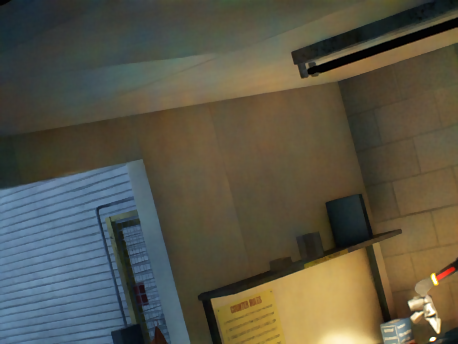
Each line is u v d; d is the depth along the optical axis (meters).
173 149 5.247
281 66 4.687
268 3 3.003
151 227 5.126
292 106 5.945
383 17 3.926
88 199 7.734
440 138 5.894
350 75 6.075
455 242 5.930
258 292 5.467
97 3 2.410
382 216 6.216
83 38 2.791
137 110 4.942
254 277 5.339
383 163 6.159
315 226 5.882
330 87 6.221
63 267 8.029
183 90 4.621
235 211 5.465
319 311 5.768
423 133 5.964
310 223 5.857
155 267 5.148
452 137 5.844
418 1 3.733
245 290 5.046
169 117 5.270
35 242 8.205
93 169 4.901
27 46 2.691
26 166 4.615
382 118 6.118
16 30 2.462
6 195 8.369
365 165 6.242
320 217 5.927
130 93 4.231
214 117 5.493
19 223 8.303
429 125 5.926
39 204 8.098
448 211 5.927
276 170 5.747
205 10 2.857
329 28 3.850
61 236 7.990
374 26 3.987
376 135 6.163
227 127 5.546
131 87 4.062
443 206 5.947
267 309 5.482
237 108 5.628
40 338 8.362
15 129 4.408
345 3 3.365
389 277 6.244
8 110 3.777
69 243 7.940
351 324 5.936
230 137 5.547
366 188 6.260
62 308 8.108
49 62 3.017
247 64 4.293
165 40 3.178
